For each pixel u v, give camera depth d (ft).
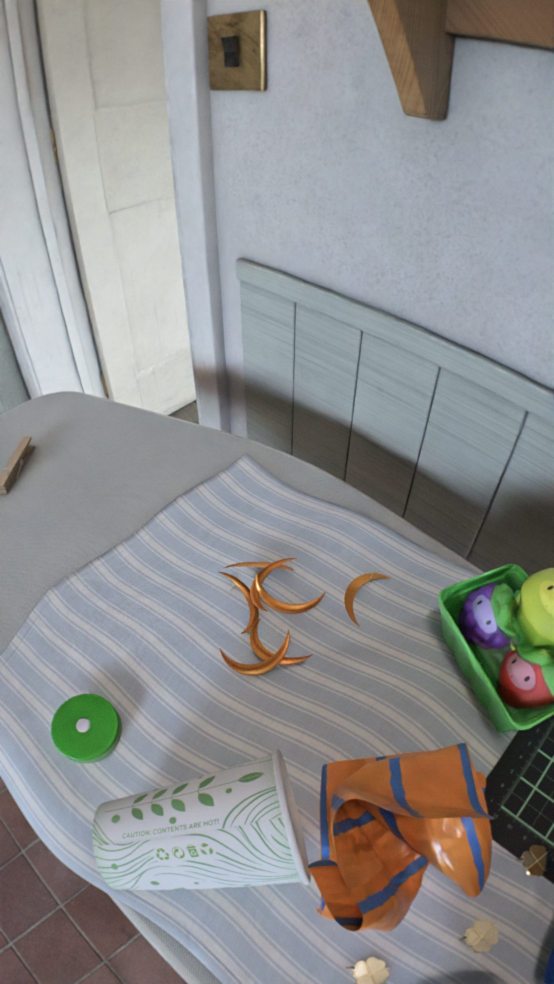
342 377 1.909
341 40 1.130
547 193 1.043
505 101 0.969
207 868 0.741
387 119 1.208
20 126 3.447
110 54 3.438
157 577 1.383
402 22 0.807
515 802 0.957
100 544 1.462
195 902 0.836
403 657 1.223
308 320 1.868
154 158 4.398
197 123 1.599
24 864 3.024
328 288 1.736
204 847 0.747
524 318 1.285
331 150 1.392
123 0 3.154
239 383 2.451
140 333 5.557
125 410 1.902
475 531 1.829
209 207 1.864
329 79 1.237
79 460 1.711
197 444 1.764
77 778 1.001
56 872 3.013
